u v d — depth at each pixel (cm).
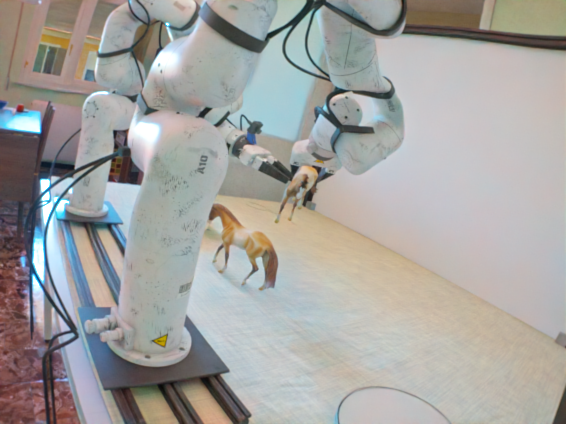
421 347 75.0
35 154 183.0
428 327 86.5
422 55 147.1
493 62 120.8
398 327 82.5
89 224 83.4
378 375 60.8
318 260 115.2
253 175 196.9
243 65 39.3
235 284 81.9
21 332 130.1
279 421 44.2
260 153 97.0
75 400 40.0
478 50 125.6
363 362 64.0
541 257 105.9
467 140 131.1
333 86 208.7
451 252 134.6
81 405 35.9
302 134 204.1
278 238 126.2
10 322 132.5
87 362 43.4
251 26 37.7
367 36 48.3
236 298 75.6
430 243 142.2
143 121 44.5
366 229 167.8
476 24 280.7
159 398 41.9
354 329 76.2
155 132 39.5
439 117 141.1
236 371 52.4
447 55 137.3
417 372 64.3
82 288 56.4
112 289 61.8
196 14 78.3
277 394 49.7
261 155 98.1
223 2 36.3
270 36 43.2
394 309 92.7
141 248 41.3
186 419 37.6
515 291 112.5
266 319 70.6
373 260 132.8
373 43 52.0
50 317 129.6
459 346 79.4
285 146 200.4
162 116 42.1
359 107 65.8
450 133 137.1
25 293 156.8
